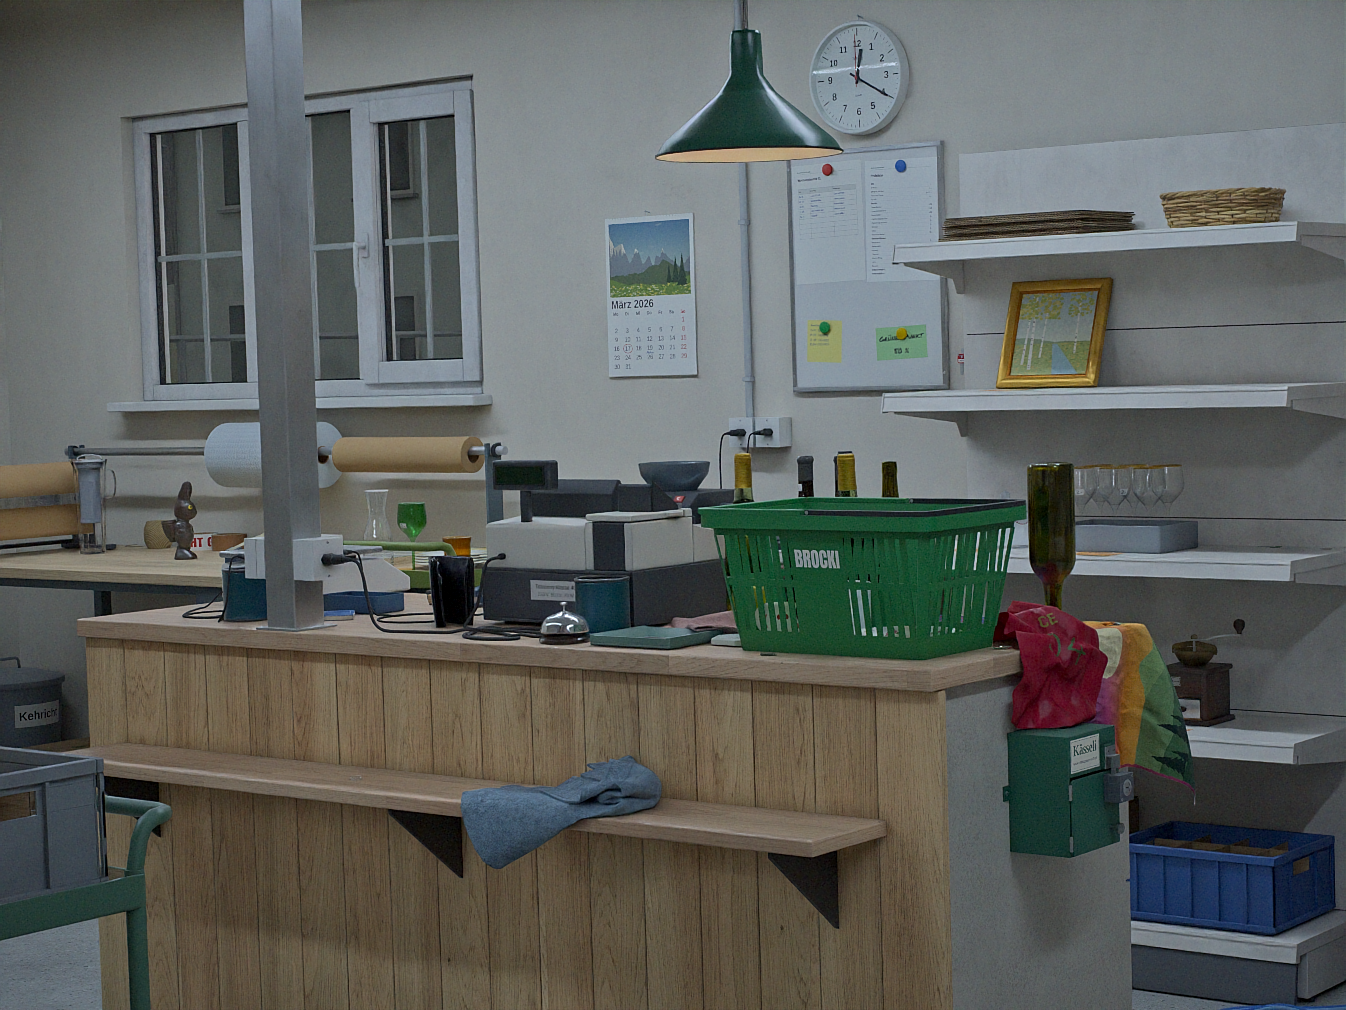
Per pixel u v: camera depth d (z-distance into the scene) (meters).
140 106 8.166
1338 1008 5.439
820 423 6.643
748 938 4.227
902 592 4.351
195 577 6.990
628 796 4.178
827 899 4.089
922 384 6.433
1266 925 5.546
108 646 5.168
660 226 6.915
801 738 4.137
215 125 8.065
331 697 4.787
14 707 8.253
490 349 7.322
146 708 5.109
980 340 6.260
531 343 7.227
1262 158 5.782
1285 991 5.478
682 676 4.277
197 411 8.090
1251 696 5.880
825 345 6.604
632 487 4.710
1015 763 4.159
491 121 7.267
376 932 4.754
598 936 4.425
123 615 5.240
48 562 7.632
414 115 7.477
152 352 8.276
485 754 4.559
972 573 4.144
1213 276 5.873
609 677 4.374
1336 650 5.747
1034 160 6.138
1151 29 6.002
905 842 4.027
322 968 4.848
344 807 4.784
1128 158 5.986
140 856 3.244
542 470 4.761
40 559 7.767
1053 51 6.163
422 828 4.529
